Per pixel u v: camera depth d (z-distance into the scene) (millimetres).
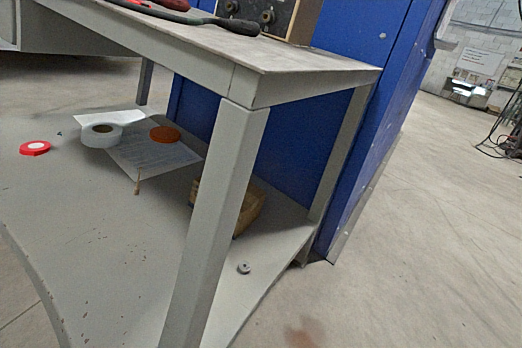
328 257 1228
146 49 413
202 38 387
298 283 1067
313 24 913
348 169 1131
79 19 511
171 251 797
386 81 1028
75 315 621
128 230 824
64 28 717
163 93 2582
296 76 391
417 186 2208
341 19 1097
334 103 1138
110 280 684
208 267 383
